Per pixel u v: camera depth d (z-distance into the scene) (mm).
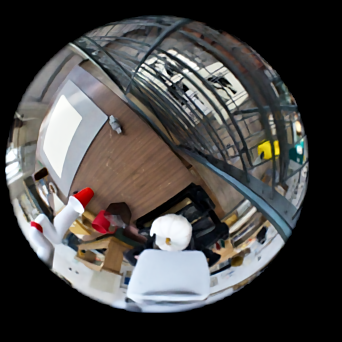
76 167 314
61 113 237
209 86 91
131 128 279
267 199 83
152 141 291
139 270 59
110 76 455
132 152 301
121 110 261
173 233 162
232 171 223
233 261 112
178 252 99
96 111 252
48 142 274
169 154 302
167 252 101
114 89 943
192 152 572
